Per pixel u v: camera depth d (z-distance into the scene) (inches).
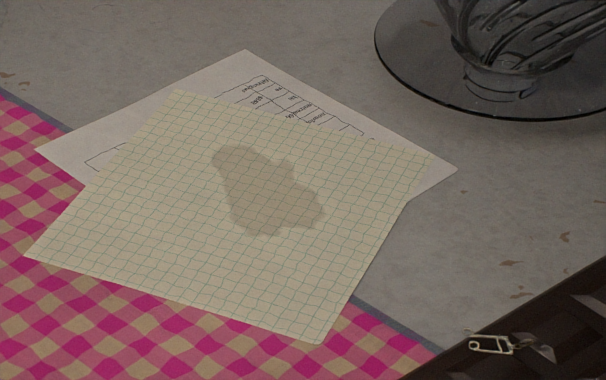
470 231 16.10
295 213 16.22
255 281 15.20
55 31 19.35
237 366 14.20
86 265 15.37
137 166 16.83
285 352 14.40
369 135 17.54
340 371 14.20
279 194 16.50
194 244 15.67
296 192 16.54
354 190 16.60
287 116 17.83
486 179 16.90
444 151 17.34
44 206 16.22
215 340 14.50
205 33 19.42
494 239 16.00
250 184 16.64
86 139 17.27
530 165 17.15
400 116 17.93
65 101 18.00
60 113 17.78
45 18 19.62
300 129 17.58
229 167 16.90
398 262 15.63
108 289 15.08
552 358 14.19
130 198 16.32
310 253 15.64
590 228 16.20
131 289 15.09
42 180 16.62
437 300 15.14
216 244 15.68
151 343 14.44
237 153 17.14
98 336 14.50
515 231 16.12
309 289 15.15
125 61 18.80
